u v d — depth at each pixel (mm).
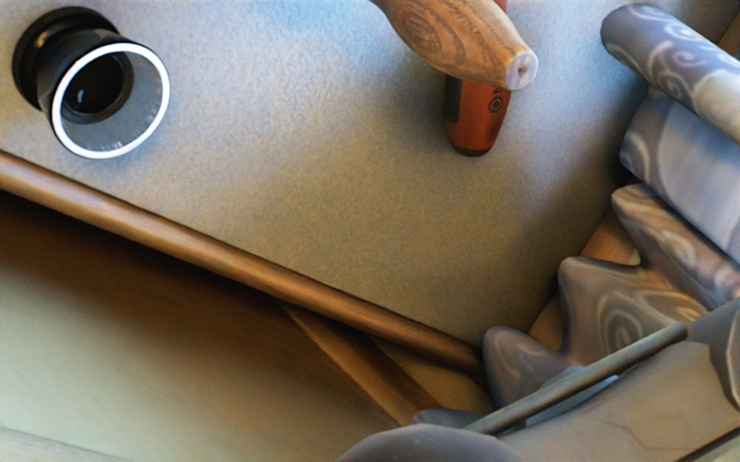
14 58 543
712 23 760
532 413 155
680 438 151
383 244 692
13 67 545
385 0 492
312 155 646
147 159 598
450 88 658
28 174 571
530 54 463
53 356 556
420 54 482
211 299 758
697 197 656
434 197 698
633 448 150
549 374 666
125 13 565
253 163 629
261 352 725
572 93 723
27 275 623
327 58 629
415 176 686
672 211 691
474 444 142
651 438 151
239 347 710
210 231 631
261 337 749
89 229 742
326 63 630
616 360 160
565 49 708
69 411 518
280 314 814
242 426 611
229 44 598
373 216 681
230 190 628
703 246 668
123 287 688
